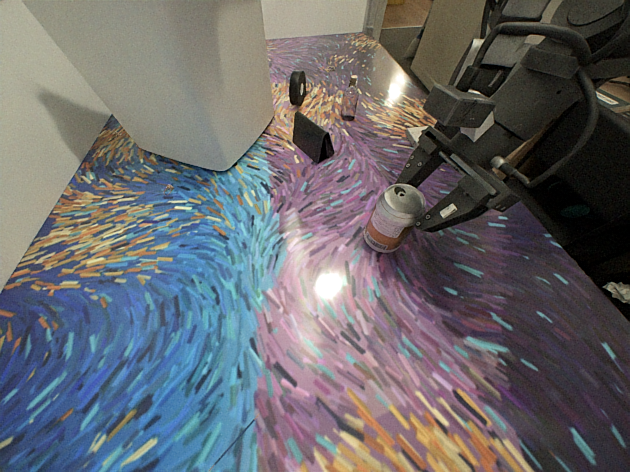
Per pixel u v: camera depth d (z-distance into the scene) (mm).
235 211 431
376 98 652
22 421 263
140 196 459
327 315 321
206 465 239
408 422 254
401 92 667
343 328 311
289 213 425
